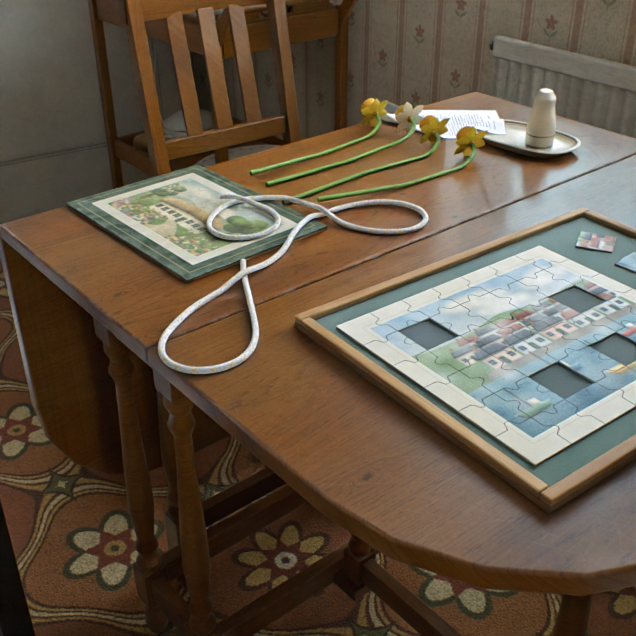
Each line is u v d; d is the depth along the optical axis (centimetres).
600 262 99.9
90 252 104.1
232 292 95.5
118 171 278.3
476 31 205.3
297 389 79.8
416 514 65.9
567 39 186.8
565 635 103.4
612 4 175.9
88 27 268.0
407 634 145.3
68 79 271.8
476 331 86.6
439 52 216.5
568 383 79.3
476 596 152.2
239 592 153.1
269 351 85.3
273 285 96.9
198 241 105.4
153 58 283.3
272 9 189.6
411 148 134.7
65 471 180.9
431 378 79.6
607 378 79.6
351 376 81.6
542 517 65.6
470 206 115.4
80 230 109.5
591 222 109.3
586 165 128.2
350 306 91.4
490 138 134.1
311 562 159.1
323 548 162.0
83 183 288.5
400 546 63.6
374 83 238.8
